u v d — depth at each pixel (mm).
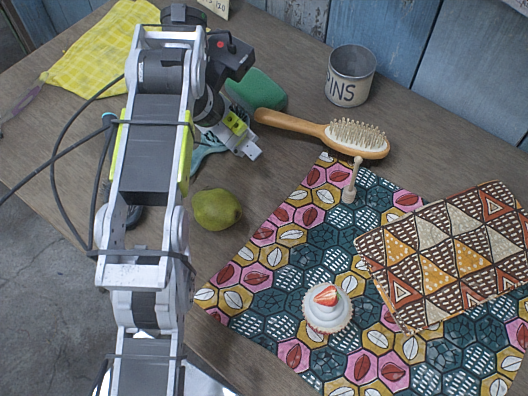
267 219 748
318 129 786
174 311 480
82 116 853
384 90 886
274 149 817
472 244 712
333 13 884
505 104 781
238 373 633
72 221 747
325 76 904
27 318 1420
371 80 833
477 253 705
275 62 922
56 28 1830
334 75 817
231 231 738
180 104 506
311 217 750
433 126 843
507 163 804
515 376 632
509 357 643
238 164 802
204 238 732
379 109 863
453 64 793
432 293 674
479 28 720
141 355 491
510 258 703
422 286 679
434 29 771
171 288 478
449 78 818
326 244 727
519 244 716
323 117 853
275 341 653
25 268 1500
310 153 813
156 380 487
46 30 1810
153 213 754
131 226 742
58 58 926
